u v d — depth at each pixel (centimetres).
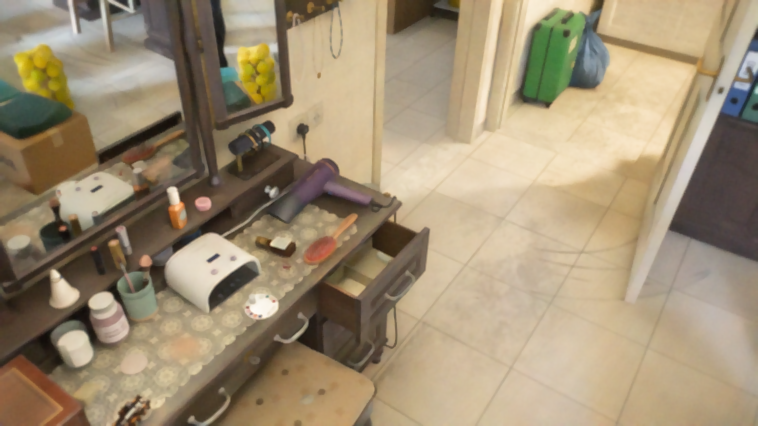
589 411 209.8
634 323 242.4
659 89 408.6
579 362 226.3
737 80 188.7
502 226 288.8
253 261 147.5
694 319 244.9
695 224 281.9
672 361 227.8
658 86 412.2
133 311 135.4
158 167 146.7
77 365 126.9
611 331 239.0
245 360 139.0
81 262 140.1
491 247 276.7
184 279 140.5
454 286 256.2
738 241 273.7
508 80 340.0
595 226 290.5
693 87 271.0
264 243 157.7
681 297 254.5
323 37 192.9
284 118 191.8
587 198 308.4
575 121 370.9
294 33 180.2
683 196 276.8
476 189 312.1
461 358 226.4
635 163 335.7
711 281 262.6
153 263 151.8
